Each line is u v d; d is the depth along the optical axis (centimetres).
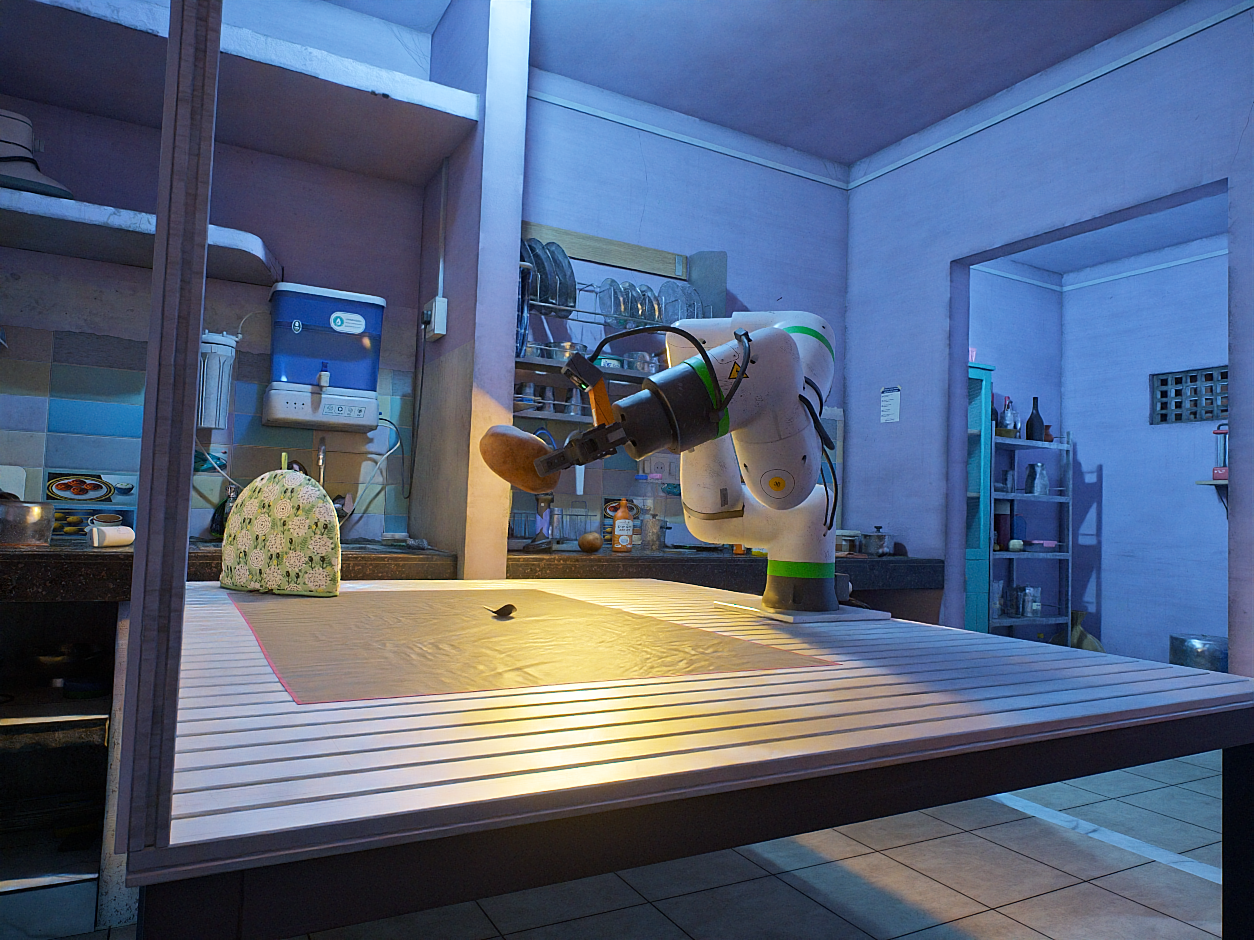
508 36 236.4
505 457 92.8
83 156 240.9
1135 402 491.5
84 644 234.2
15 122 211.7
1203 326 461.1
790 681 98.0
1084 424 518.4
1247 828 106.0
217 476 254.8
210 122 47.1
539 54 301.7
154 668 45.1
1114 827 278.3
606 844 59.2
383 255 281.7
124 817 44.2
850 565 302.0
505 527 232.0
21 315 232.2
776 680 98.3
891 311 358.1
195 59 47.2
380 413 272.3
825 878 230.3
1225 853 108.0
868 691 93.8
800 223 371.4
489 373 231.0
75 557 188.5
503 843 55.5
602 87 323.5
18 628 230.5
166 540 45.8
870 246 371.2
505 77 235.7
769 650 120.1
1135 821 284.8
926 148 344.4
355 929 193.3
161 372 45.5
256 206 262.9
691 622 149.2
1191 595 458.8
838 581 171.7
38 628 232.7
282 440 263.8
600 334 321.0
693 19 277.2
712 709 82.3
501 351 232.9
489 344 231.2
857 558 305.9
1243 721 102.7
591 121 321.7
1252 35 241.3
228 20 260.5
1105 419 506.8
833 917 207.8
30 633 231.8
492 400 231.2
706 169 347.3
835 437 376.5
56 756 234.0
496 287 232.7
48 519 207.6
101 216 215.4
